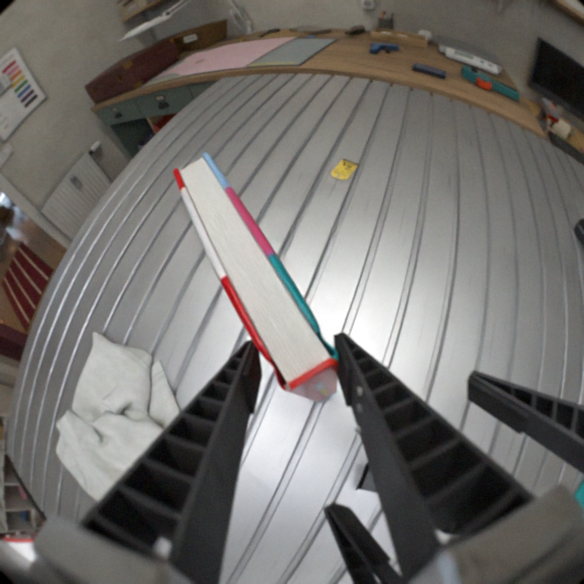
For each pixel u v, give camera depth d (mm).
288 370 98
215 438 55
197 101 621
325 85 577
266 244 119
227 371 92
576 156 526
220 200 140
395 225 353
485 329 279
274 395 287
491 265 309
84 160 1217
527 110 491
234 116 534
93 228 457
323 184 399
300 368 98
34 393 322
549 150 398
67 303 388
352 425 263
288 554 203
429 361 277
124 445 232
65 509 223
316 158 427
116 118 1100
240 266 120
